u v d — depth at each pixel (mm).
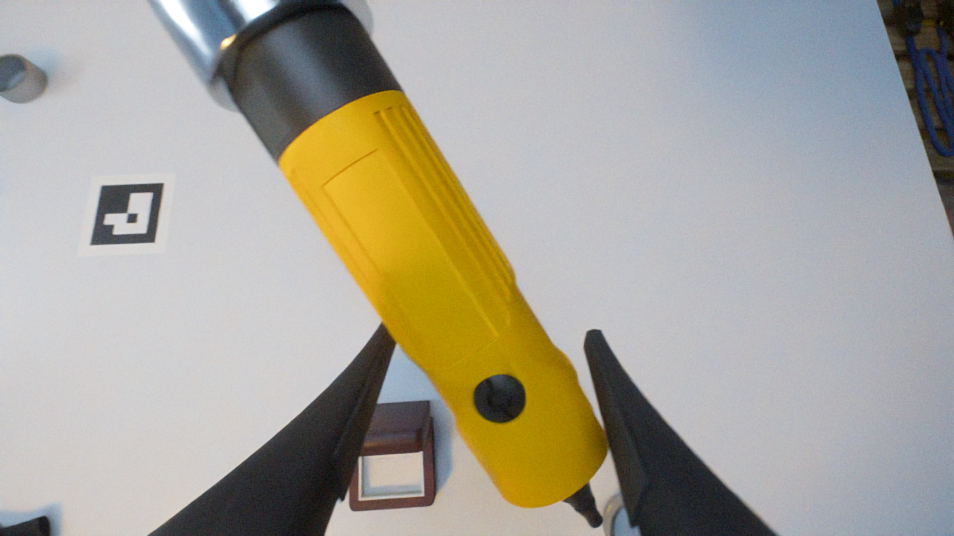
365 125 94
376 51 103
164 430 359
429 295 99
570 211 409
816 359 372
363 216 96
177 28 91
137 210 411
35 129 434
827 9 469
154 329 381
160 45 460
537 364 105
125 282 393
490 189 415
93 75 451
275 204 412
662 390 366
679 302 386
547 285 390
